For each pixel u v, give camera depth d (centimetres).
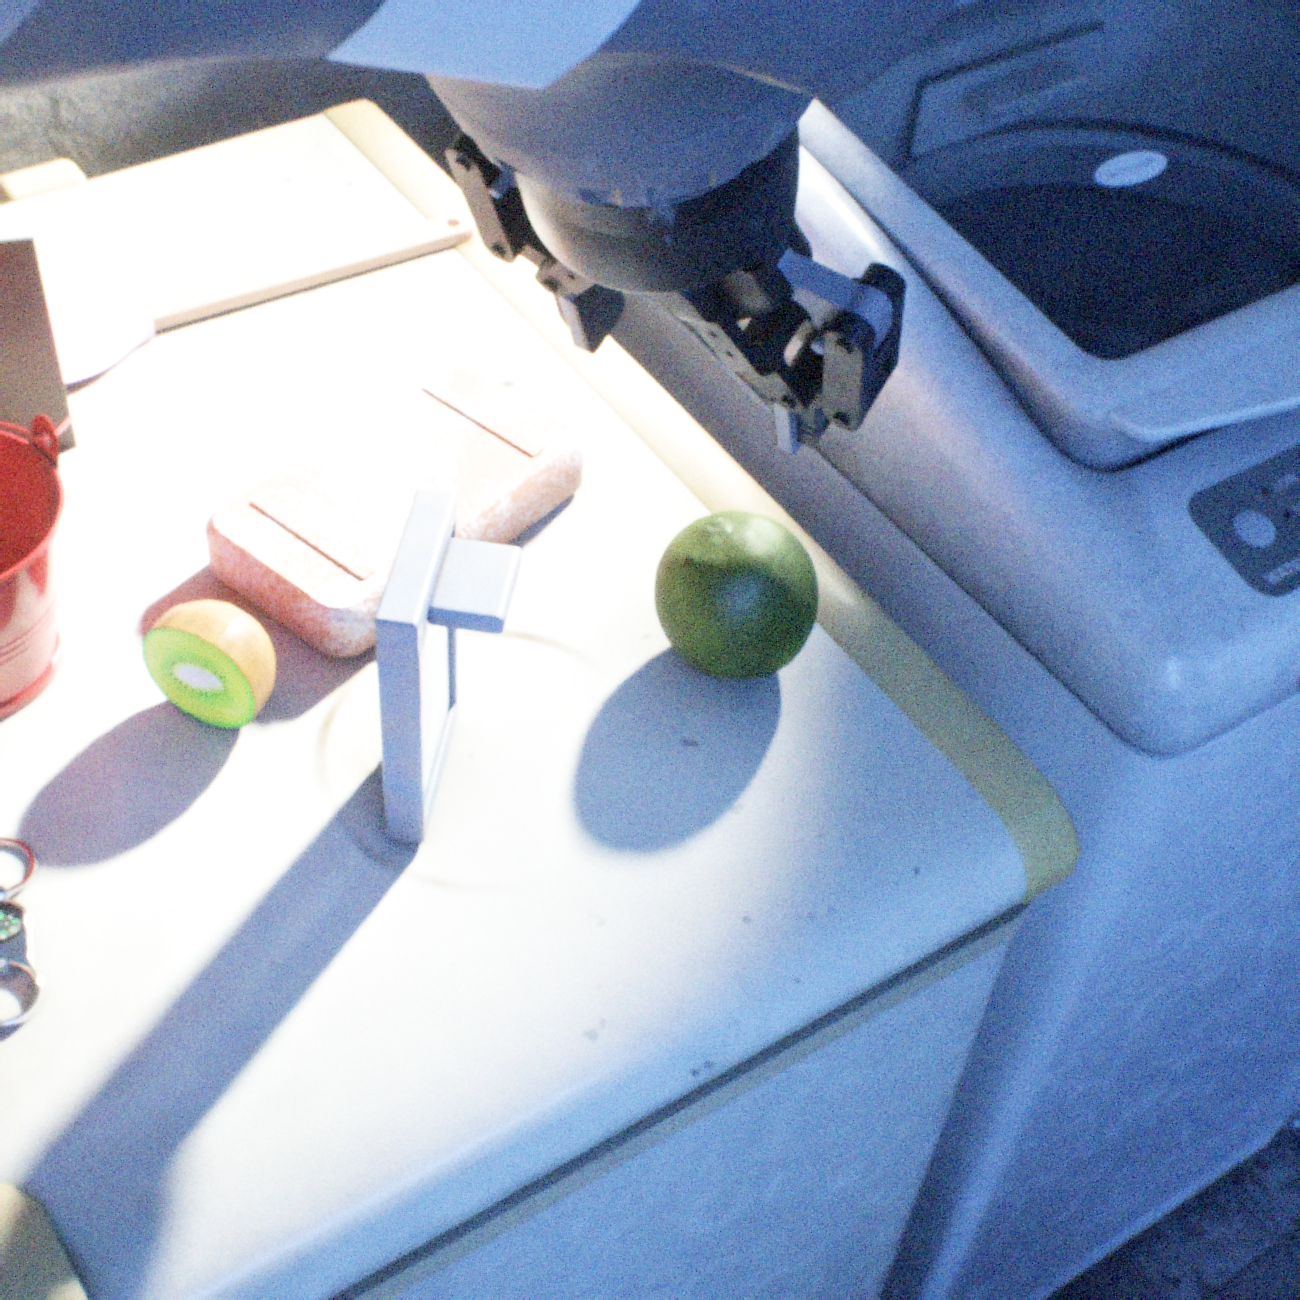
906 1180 99.6
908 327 93.9
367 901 74.5
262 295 99.5
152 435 92.3
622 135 40.2
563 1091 70.3
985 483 91.5
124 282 100.5
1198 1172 153.5
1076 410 90.4
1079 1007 106.3
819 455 103.3
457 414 89.7
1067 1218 137.8
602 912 74.9
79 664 81.9
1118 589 87.9
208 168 108.2
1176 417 90.1
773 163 46.8
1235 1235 164.4
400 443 88.1
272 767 78.8
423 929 73.8
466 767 79.4
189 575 85.9
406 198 107.2
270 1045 70.0
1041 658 92.6
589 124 39.8
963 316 94.7
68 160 119.4
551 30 25.5
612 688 82.9
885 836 78.4
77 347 94.4
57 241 102.6
